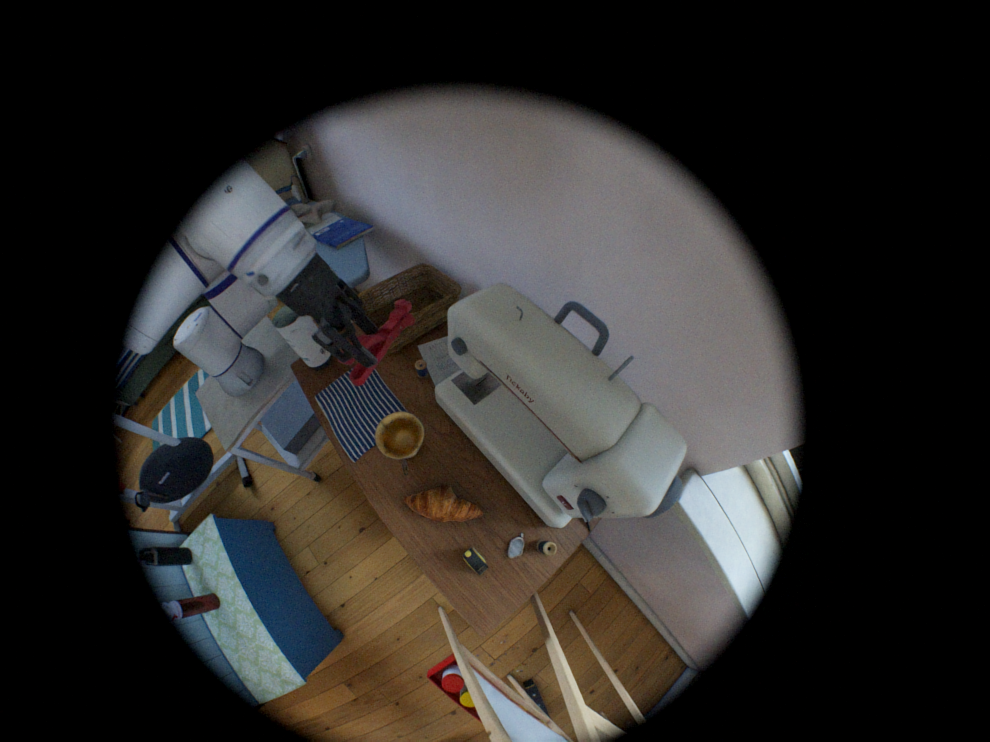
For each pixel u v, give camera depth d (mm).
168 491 805
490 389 475
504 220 377
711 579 421
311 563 1028
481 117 218
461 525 453
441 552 434
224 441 592
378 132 359
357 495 1168
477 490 479
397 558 1066
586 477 258
